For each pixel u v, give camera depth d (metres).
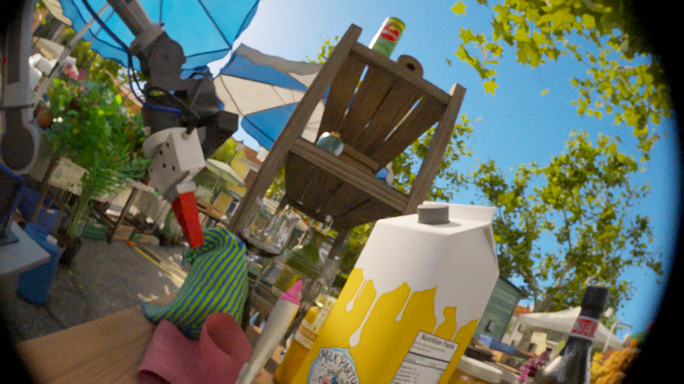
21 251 0.255
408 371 0.201
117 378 0.169
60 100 1.368
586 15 0.978
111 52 1.902
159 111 0.377
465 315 0.228
